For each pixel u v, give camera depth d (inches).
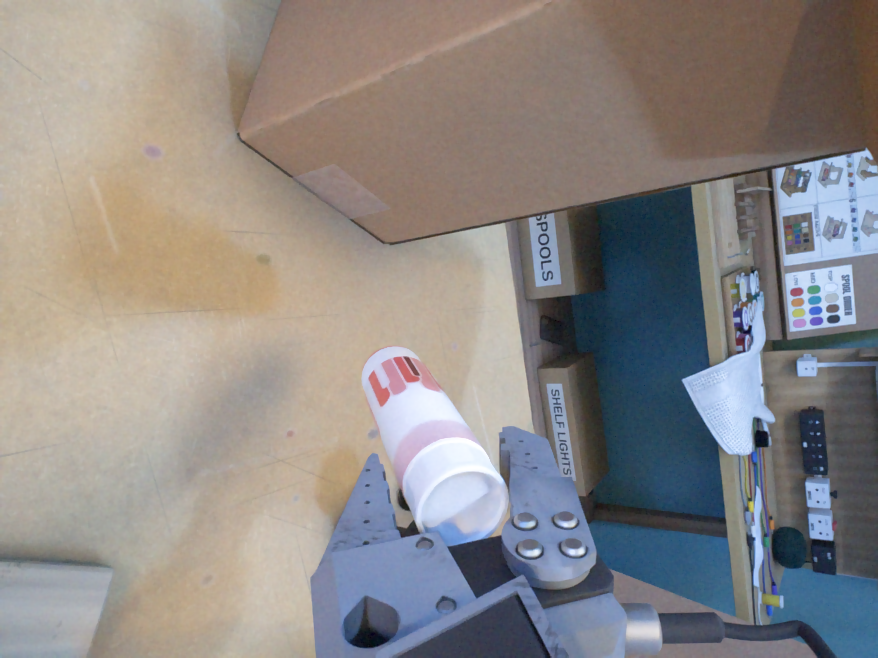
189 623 11.22
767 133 9.74
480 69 9.53
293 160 12.99
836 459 59.68
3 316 9.15
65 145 9.99
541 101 9.95
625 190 11.89
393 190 13.41
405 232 15.22
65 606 9.13
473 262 19.62
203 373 11.74
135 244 10.82
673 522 74.50
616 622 4.97
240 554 12.16
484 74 9.62
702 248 46.97
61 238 9.86
